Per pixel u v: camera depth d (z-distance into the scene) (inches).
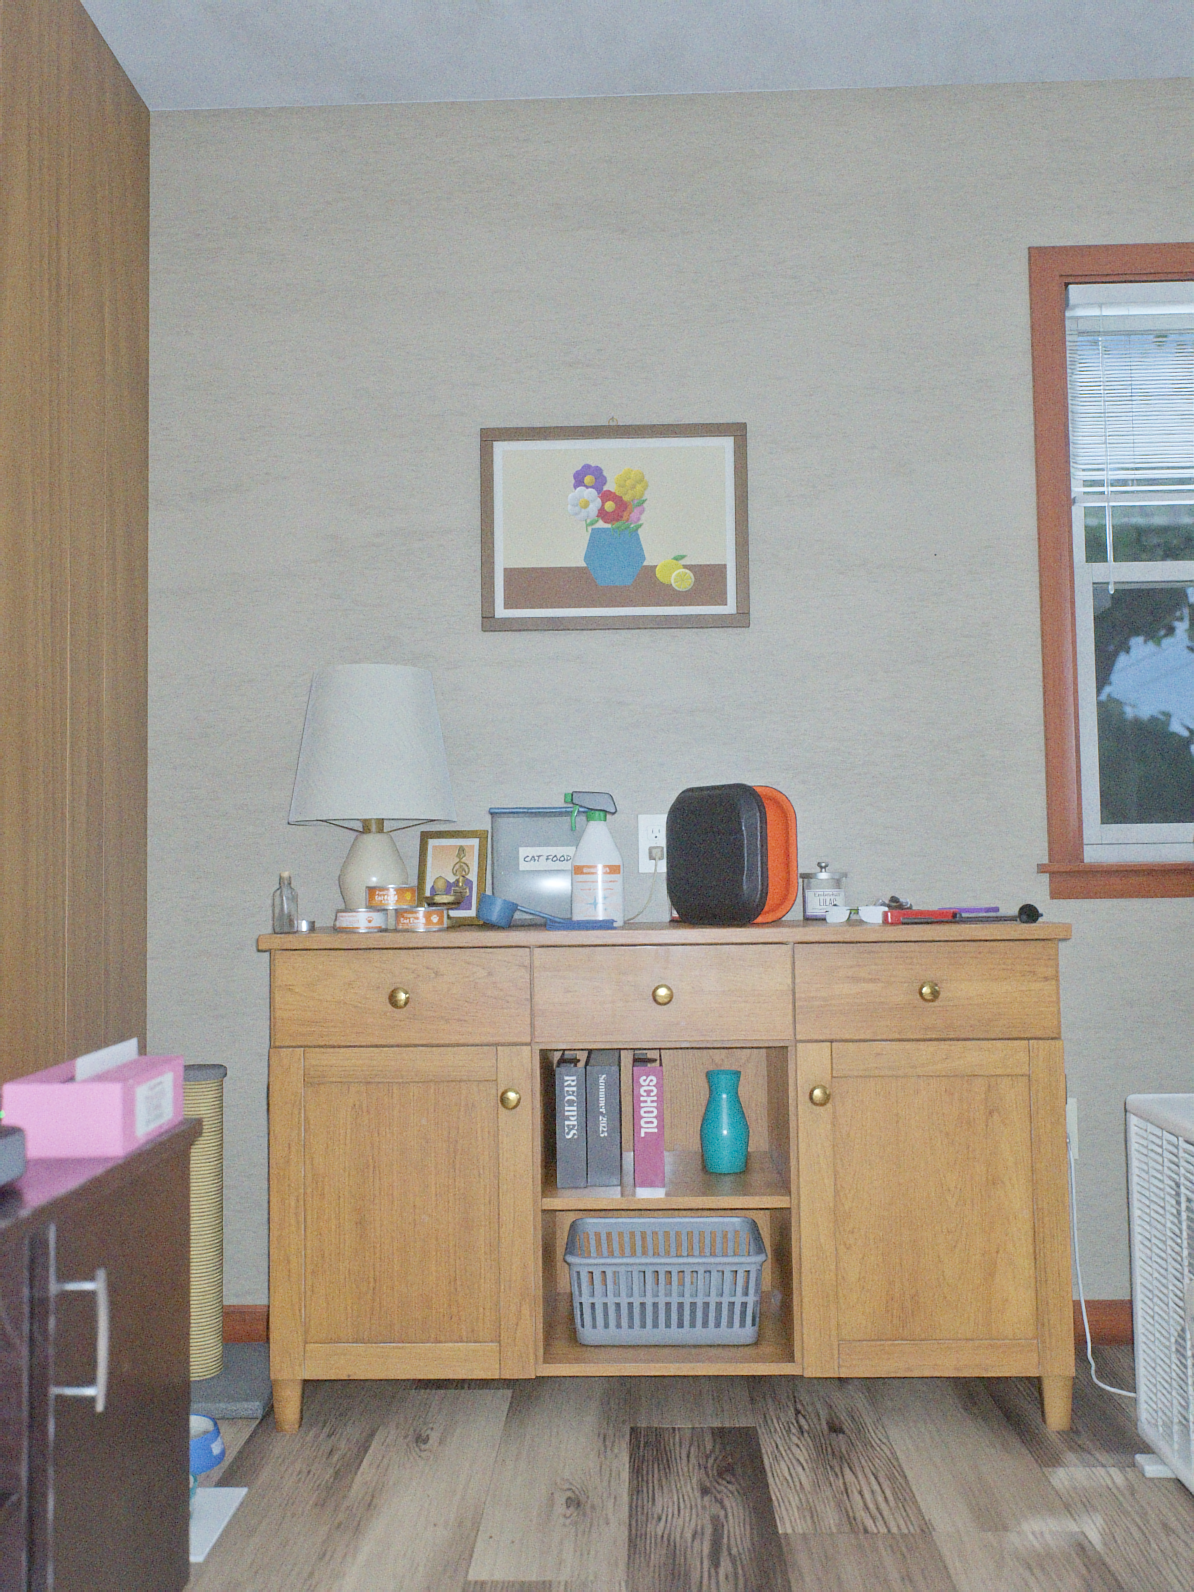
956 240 102.19
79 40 91.29
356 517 102.41
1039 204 102.14
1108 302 101.69
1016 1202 82.49
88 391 91.84
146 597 102.14
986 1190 82.58
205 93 102.61
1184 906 98.96
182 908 101.18
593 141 103.46
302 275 103.57
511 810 92.48
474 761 101.12
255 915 100.99
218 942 100.96
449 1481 76.55
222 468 102.94
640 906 100.16
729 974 83.50
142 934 100.18
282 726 101.71
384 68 99.82
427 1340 83.11
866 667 100.62
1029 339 101.60
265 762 101.60
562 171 103.40
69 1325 48.86
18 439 81.21
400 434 102.66
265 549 102.49
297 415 102.98
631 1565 66.81
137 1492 55.11
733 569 100.95
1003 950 83.07
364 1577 66.03
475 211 103.44
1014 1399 87.35
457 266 103.24
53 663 85.59
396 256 103.43
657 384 102.27
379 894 85.87
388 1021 83.97
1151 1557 66.83
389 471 102.53
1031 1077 82.61
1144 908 99.04
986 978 83.01
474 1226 83.40
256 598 102.30
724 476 101.29
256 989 100.68
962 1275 82.35
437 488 102.35
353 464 102.64
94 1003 91.15
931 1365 81.86
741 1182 87.88
